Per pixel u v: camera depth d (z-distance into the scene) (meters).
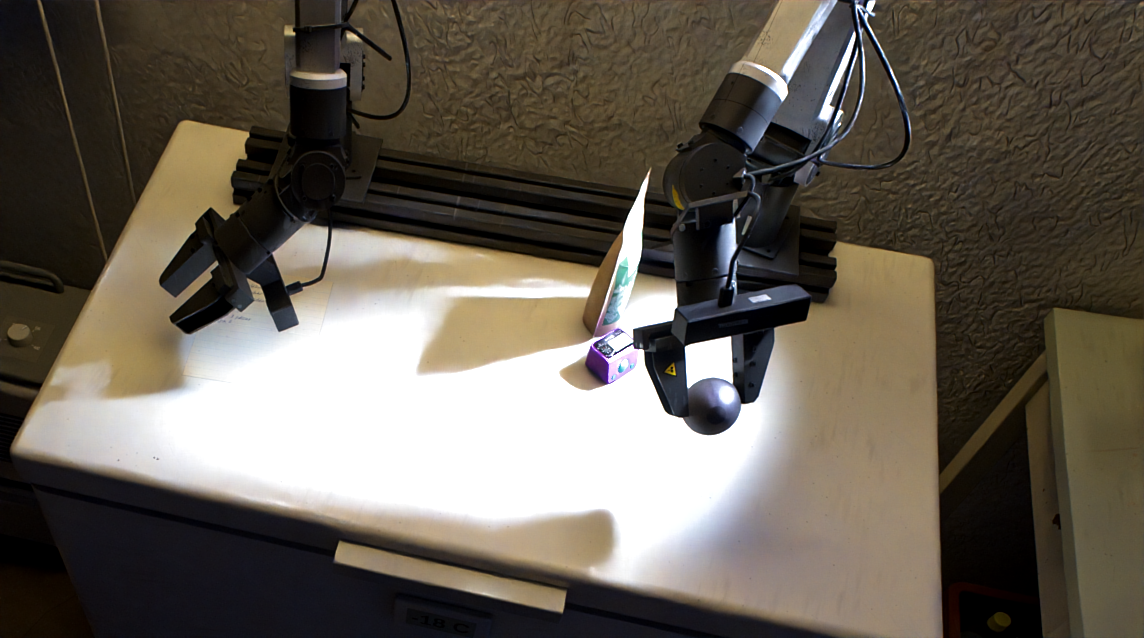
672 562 1.143
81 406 1.224
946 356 1.638
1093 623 1.256
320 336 1.290
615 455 1.213
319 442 1.210
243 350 1.274
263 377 1.255
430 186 1.401
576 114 1.445
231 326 1.293
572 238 1.334
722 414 1.054
